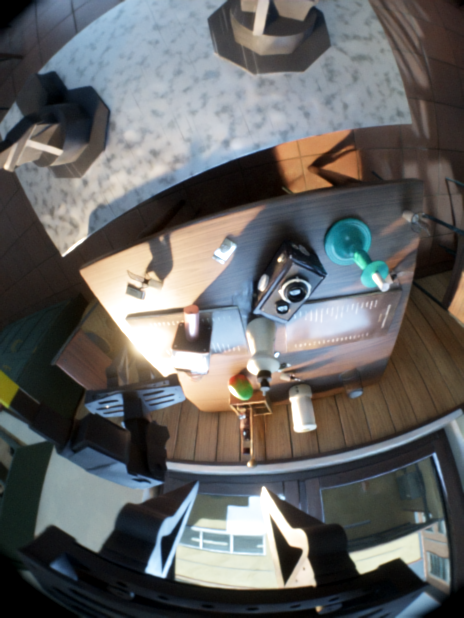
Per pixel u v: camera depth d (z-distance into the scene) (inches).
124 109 10.43
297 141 34.02
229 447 31.01
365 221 14.59
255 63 8.91
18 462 20.31
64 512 18.70
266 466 26.13
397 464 22.89
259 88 10.36
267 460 27.33
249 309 19.85
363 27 5.97
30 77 4.75
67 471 27.60
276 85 10.19
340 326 21.10
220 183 39.21
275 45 7.15
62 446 4.54
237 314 19.82
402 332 38.44
